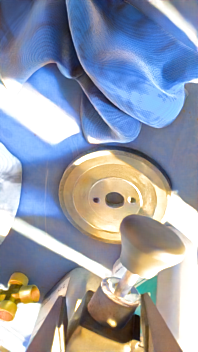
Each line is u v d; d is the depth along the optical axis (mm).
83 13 310
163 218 455
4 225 493
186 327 361
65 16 342
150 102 327
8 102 418
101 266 522
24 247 524
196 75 327
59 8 338
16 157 453
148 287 404
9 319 506
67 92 404
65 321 228
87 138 423
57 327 208
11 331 627
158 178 429
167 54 348
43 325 206
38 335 197
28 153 448
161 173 425
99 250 508
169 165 431
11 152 450
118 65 322
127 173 433
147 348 210
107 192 448
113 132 386
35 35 338
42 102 413
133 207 454
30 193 476
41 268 540
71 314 461
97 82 330
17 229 509
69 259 524
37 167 456
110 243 499
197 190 442
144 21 352
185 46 343
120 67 321
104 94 342
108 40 343
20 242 521
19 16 364
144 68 333
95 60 323
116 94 332
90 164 432
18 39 362
